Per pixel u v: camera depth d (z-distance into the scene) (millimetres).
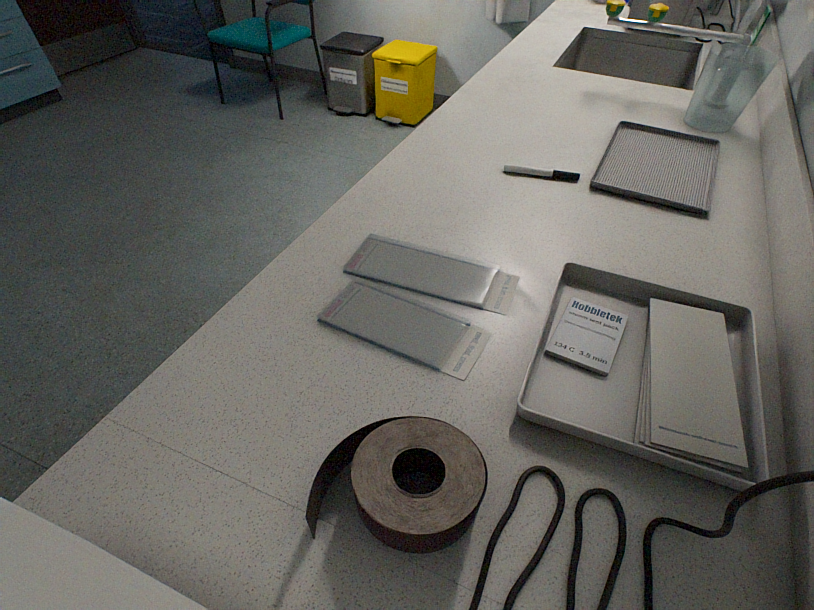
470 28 2667
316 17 2984
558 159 915
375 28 2884
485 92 1134
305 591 396
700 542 430
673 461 461
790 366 547
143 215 2209
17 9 2623
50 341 1676
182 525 430
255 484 458
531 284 665
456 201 804
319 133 2816
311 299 634
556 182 856
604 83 1196
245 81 3344
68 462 469
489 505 449
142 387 532
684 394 519
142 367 1608
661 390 522
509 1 2379
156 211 2233
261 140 2740
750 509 452
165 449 481
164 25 4185
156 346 1672
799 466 462
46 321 1741
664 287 628
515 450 489
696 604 396
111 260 1984
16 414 1473
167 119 2903
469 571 409
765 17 905
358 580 403
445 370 557
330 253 701
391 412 517
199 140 2725
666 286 627
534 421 504
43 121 2848
